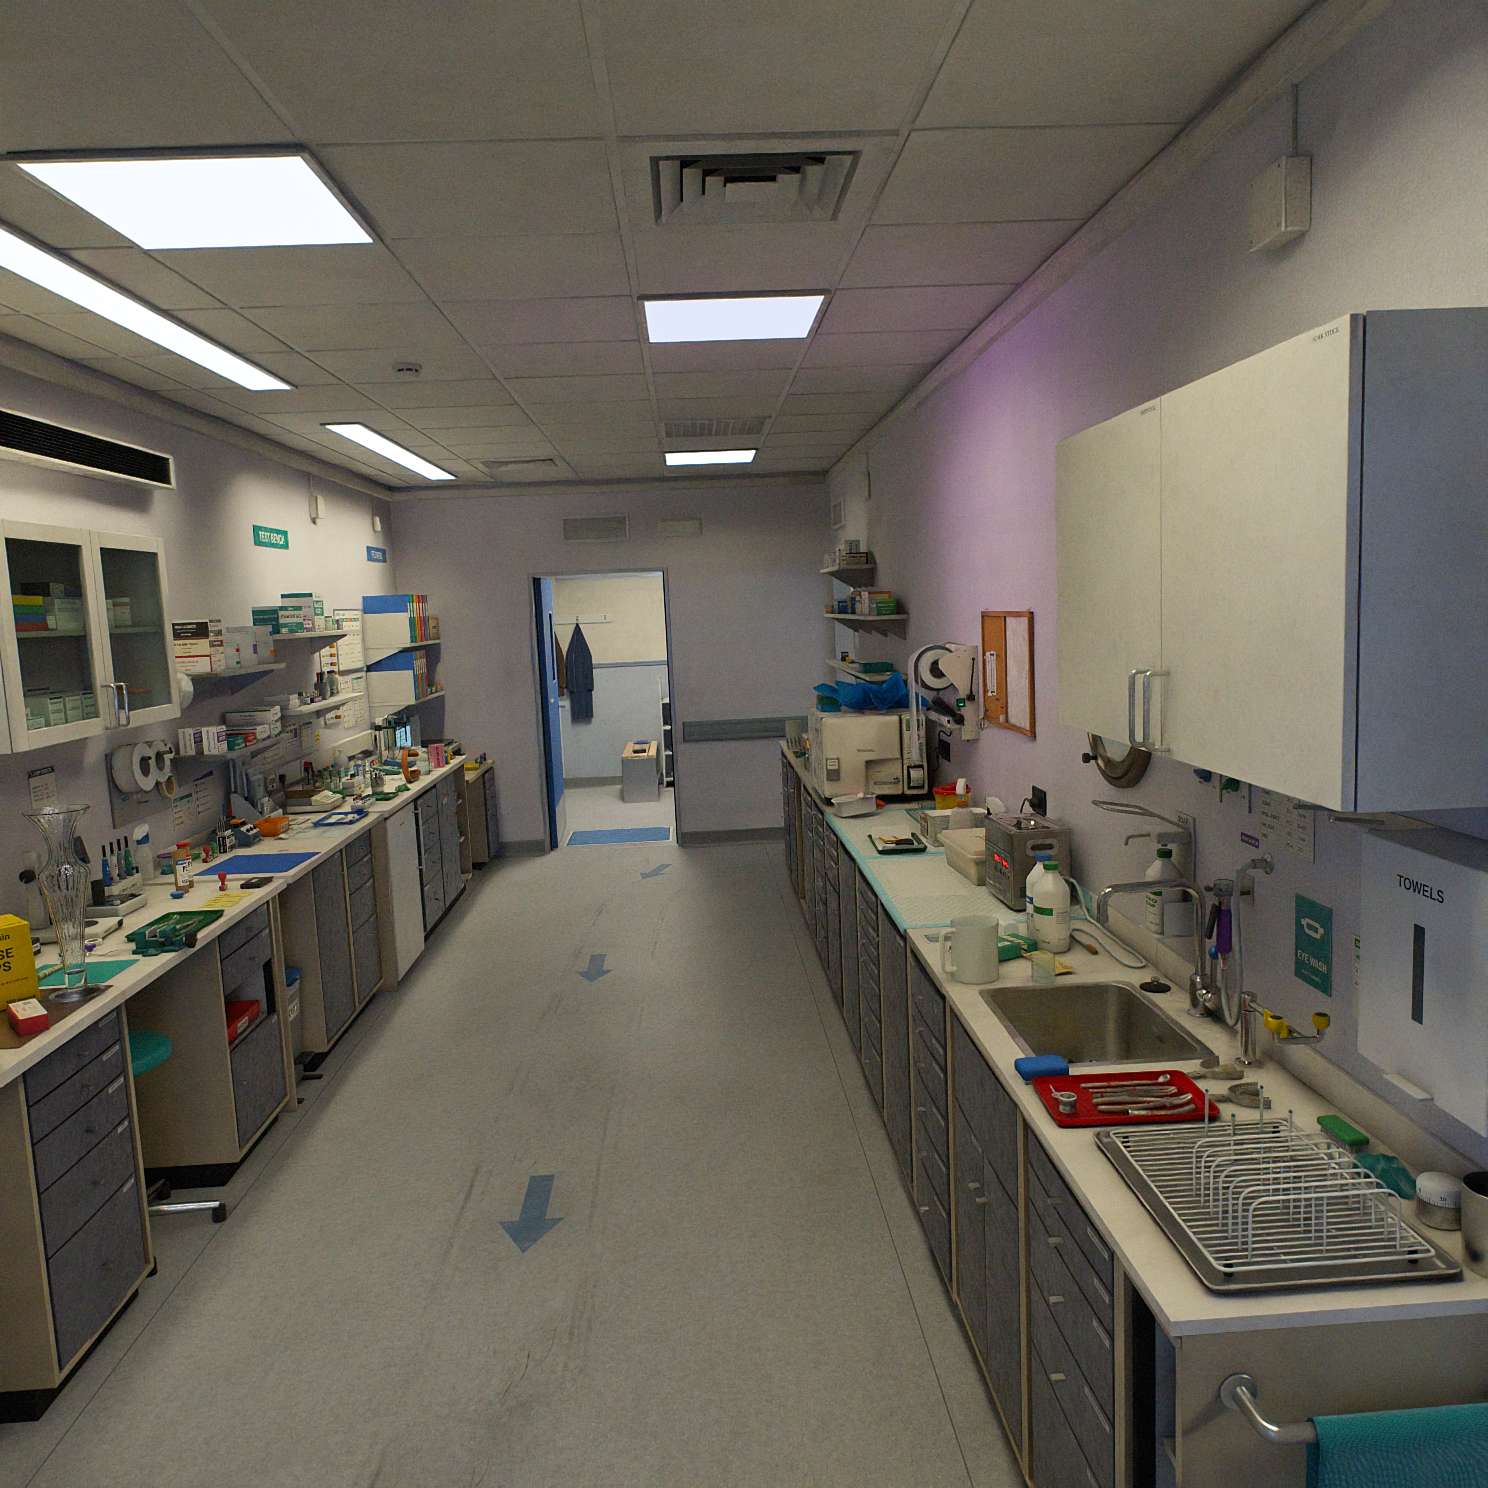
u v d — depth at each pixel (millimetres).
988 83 2163
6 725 3070
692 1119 4123
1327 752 1458
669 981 5650
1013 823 3455
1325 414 1424
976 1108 2508
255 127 2214
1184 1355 1453
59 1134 2752
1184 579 1850
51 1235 2703
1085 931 3086
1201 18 1950
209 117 2162
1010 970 2813
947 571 4851
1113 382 2907
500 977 5829
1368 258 1820
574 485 8422
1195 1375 1457
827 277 3419
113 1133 3000
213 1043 3725
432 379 4640
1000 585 4044
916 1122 3222
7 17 1781
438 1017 5287
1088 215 2956
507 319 3745
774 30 1927
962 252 3229
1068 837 3293
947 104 2248
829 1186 3610
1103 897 2424
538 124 2257
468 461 7087
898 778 5098
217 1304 3126
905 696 5183
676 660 8644
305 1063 4464
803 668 8701
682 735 8713
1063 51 2048
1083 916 3233
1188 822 2573
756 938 6309
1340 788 1433
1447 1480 1385
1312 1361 1464
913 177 2633
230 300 3385
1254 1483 1479
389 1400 2712
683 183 2573
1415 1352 1470
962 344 4402
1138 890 2426
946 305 3814
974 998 2630
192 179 2425
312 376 4482
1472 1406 1393
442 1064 4731
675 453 7110
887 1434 2531
